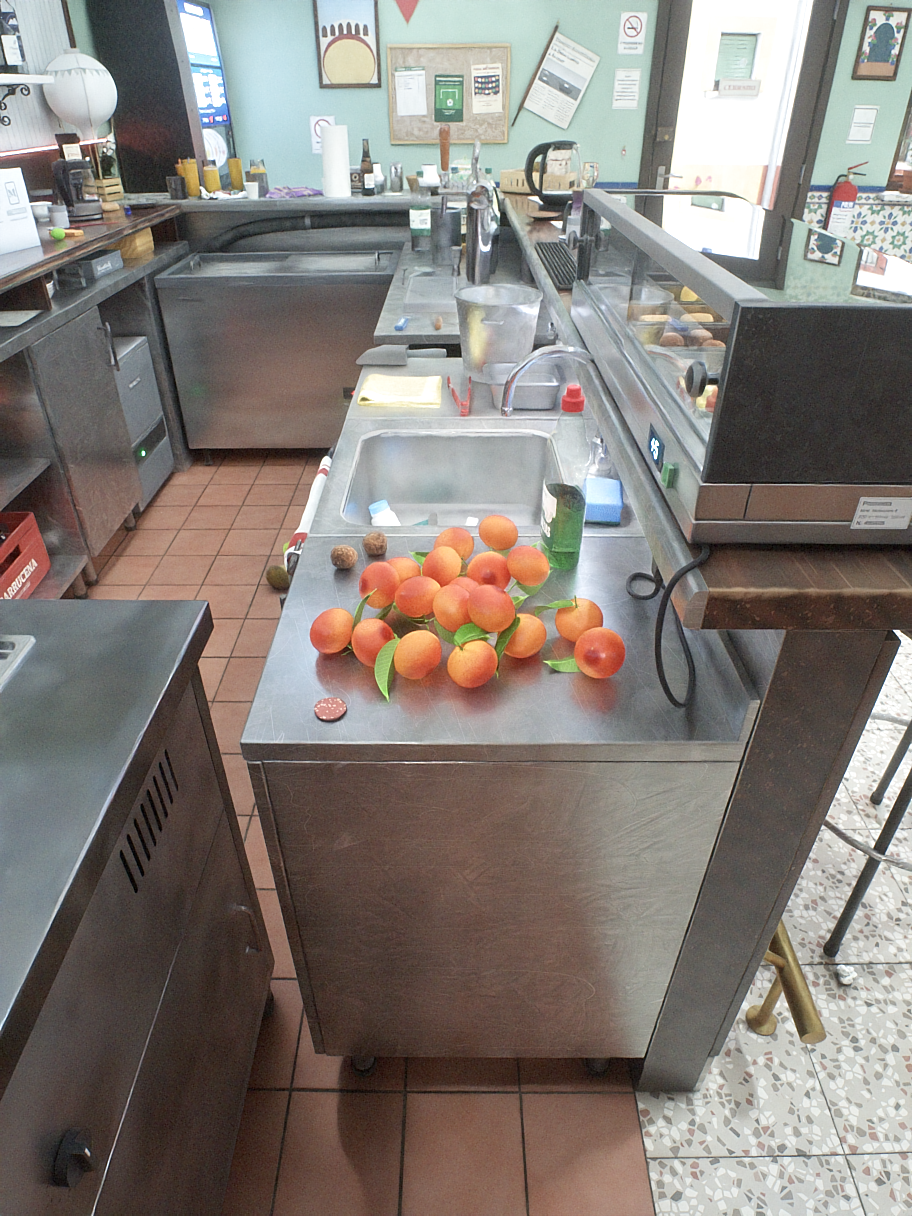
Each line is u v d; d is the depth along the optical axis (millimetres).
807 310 606
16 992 521
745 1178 1168
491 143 4392
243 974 1174
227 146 4223
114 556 2771
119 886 743
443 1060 1323
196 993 962
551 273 1816
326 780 829
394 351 1827
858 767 1892
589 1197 1151
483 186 2151
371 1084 1291
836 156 4401
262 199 3275
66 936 586
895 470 686
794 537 728
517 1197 1152
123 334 3027
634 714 828
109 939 721
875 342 619
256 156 4437
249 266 3201
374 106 4288
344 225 3343
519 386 1562
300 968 1057
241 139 4386
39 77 2813
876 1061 1311
